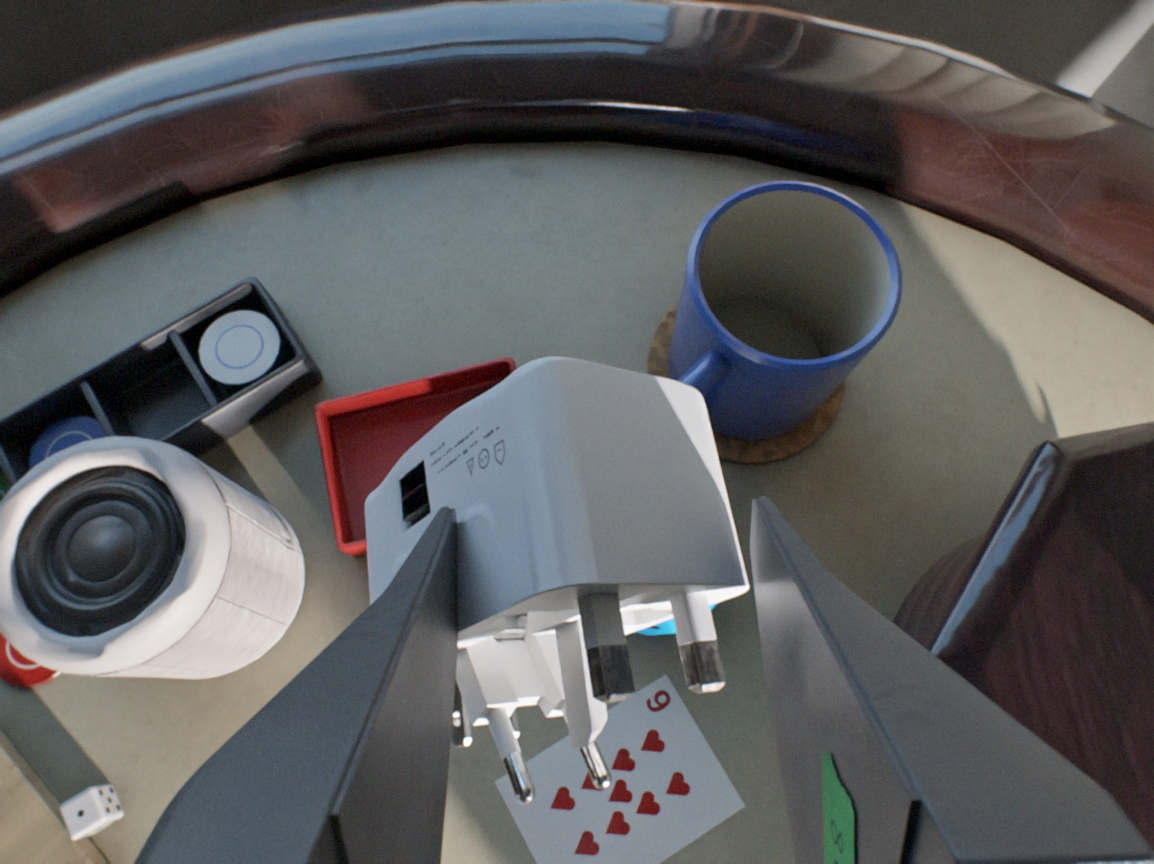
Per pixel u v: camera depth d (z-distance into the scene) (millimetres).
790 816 135
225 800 90
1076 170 402
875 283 327
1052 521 243
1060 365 407
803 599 121
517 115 435
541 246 431
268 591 326
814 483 390
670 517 147
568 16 432
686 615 148
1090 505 244
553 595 133
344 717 101
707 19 432
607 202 439
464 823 345
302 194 442
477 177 444
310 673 109
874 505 386
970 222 434
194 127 418
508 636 181
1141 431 254
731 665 364
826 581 124
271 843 85
